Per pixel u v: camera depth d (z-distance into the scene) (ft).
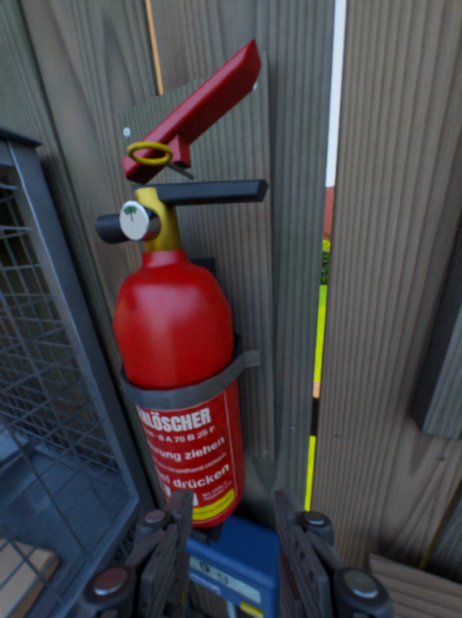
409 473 0.824
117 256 0.965
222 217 0.689
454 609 0.736
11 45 0.787
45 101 0.826
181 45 0.605
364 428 0.825
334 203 0.616
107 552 1.261
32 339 0.907
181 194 0.464
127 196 0.838
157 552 0.229
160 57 0.634
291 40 0.521
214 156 0.633
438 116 0.477
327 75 0.521
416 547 0.942
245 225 0.672
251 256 0.700
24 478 1.720
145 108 0.654
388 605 0.168
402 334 0.663
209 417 0.574
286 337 0.812
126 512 1.438
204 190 0.443
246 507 1.314
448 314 0.557
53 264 0.938
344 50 0.504
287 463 1.049
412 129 0.500
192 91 0.594
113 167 0.815
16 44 0.778
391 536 0.972
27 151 0.831
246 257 0.707
